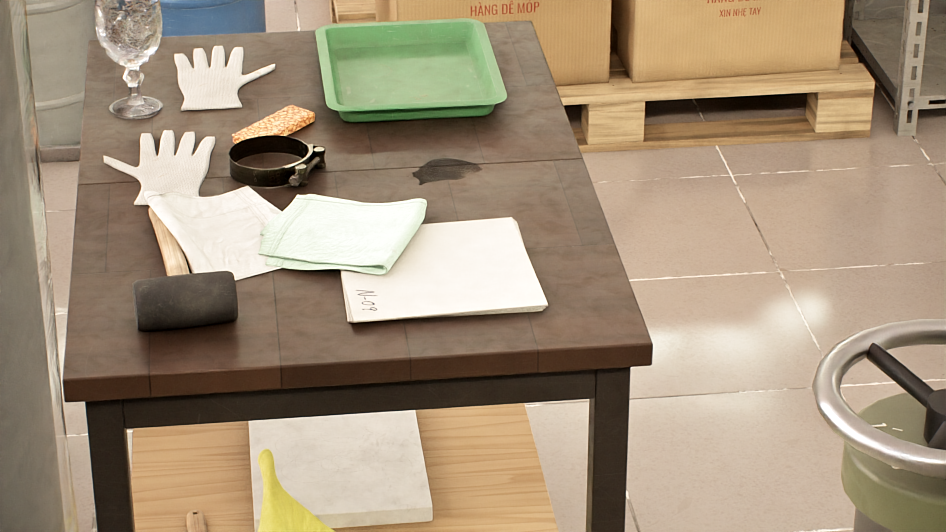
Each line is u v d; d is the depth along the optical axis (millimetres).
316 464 3276
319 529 2998
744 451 3756
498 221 2717
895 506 1287
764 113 4952
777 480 3680
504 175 2849
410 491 3214
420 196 2797
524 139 2944
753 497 3636
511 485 3272
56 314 4167
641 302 4204
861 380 3957
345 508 3177
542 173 2854
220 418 2481
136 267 2634
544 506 3225
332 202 2755
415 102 3038
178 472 3304
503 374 2475
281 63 3166
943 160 4739
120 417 2466
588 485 2613
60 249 4393
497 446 3364
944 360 4017
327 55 3114
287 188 2817
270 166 2873
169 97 3063
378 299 2547
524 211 2761
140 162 2874
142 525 3186
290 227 2683
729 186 4633
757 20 4745
